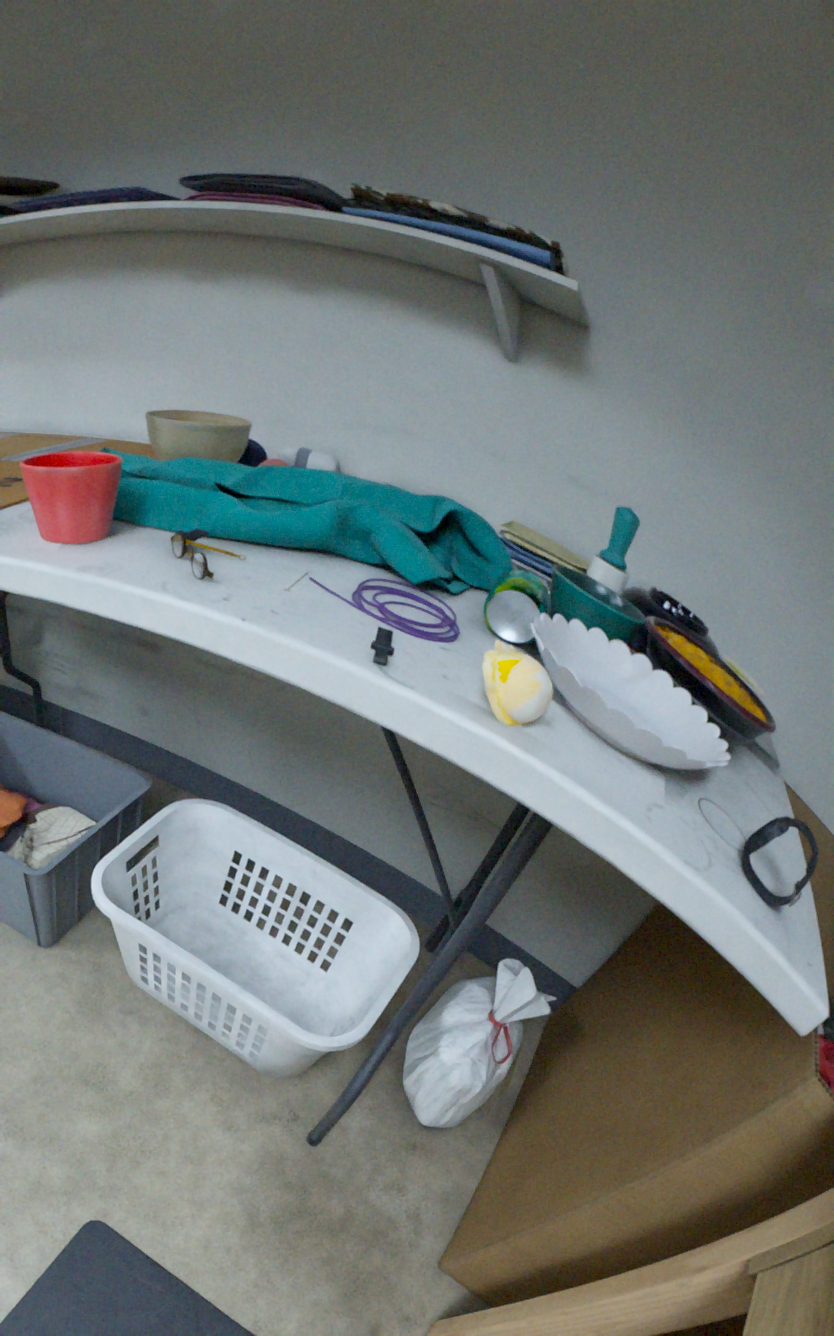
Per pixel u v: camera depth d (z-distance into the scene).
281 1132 1.216
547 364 0.283
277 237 0.283
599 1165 0.697
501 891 0.640
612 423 0.305
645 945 0.885
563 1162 0.816
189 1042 1.306
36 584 0.552
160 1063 1.289
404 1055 1.274
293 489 0.560
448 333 0.348
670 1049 0.646
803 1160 0.370
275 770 1.394
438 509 0.479
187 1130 1.227
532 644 0.476
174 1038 1.312
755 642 0.420
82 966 1.395
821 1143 0.341
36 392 0.859
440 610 0.488
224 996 1.108
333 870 1.147
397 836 1.300
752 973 0.336
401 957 1.091
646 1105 0.647
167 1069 1.283
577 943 1.141
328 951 1.392
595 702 0.358
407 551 0.484
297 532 0.515
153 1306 1.088
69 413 0.881
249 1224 1.145
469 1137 1.190
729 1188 0.474
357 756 1.214
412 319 0.358
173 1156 1.207
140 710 1.510
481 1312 0.884
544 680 0.359
